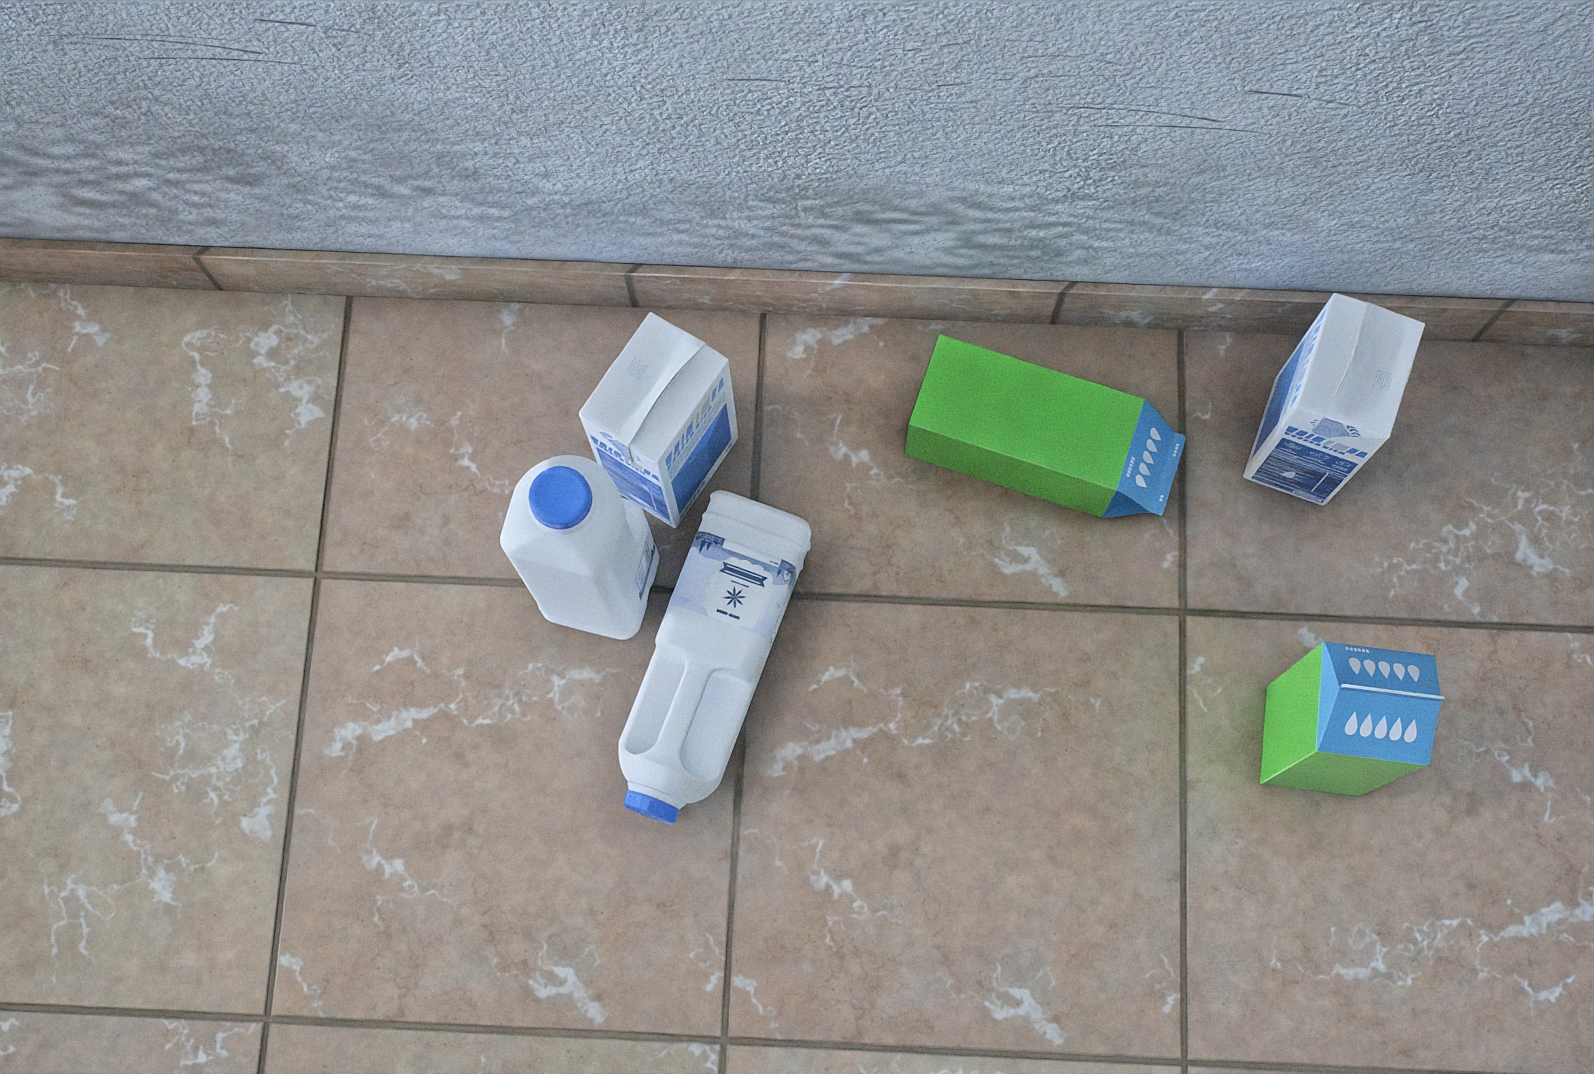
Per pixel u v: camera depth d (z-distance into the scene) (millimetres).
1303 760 1277
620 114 1201
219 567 1443
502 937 1371
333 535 1448
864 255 1399
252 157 1286
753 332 1489
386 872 1384
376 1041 1353
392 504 1454
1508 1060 1347
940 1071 1346
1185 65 1110
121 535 1449
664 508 1403
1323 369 1298
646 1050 1351
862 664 1421
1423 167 1221
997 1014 1356
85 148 1284
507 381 1480
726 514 1368
